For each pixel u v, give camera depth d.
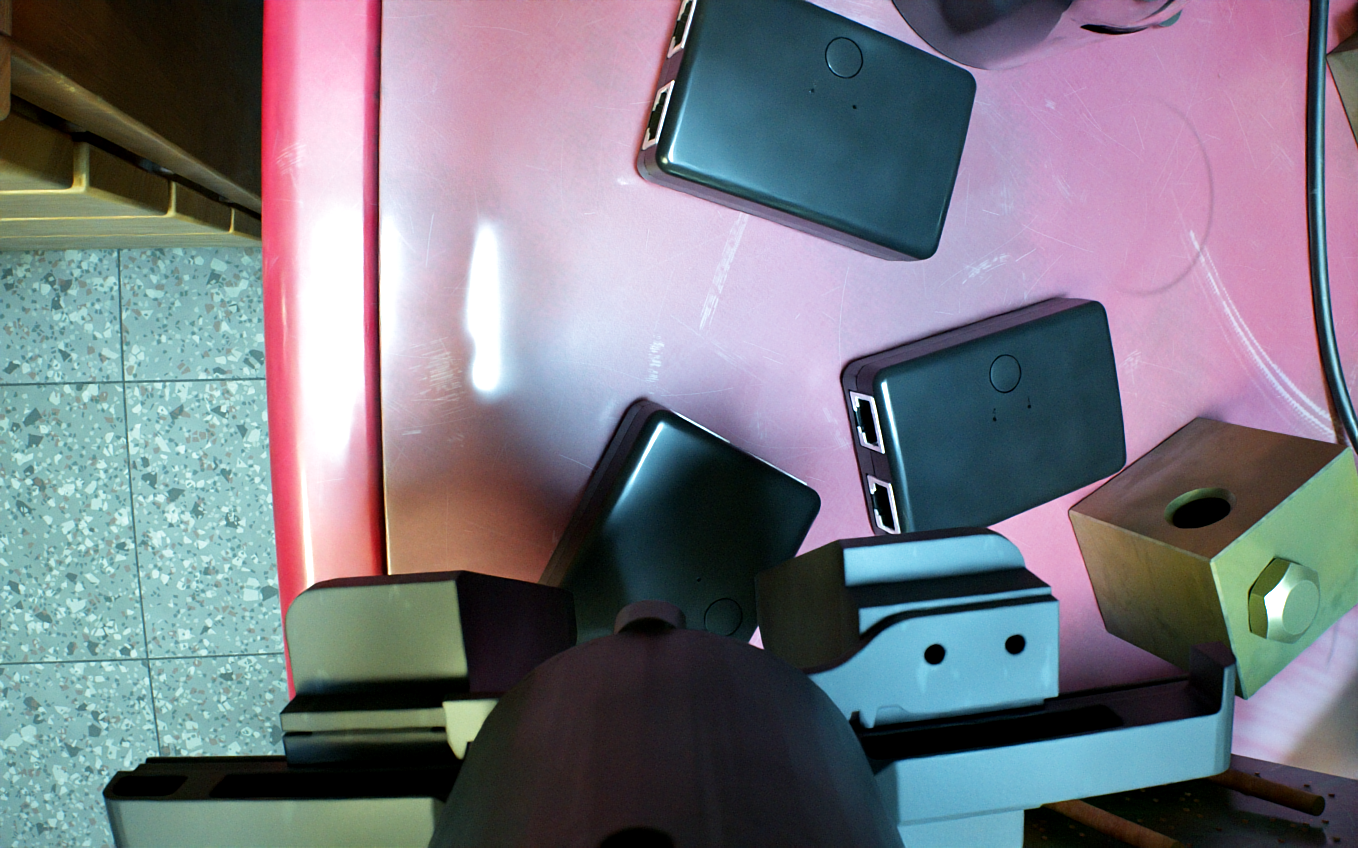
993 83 0.275
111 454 0.932
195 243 0.738
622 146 0.247
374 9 0.224
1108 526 0.284
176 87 0.337
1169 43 0.293
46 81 0.212
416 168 0.233
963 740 0.138
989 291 0.284
